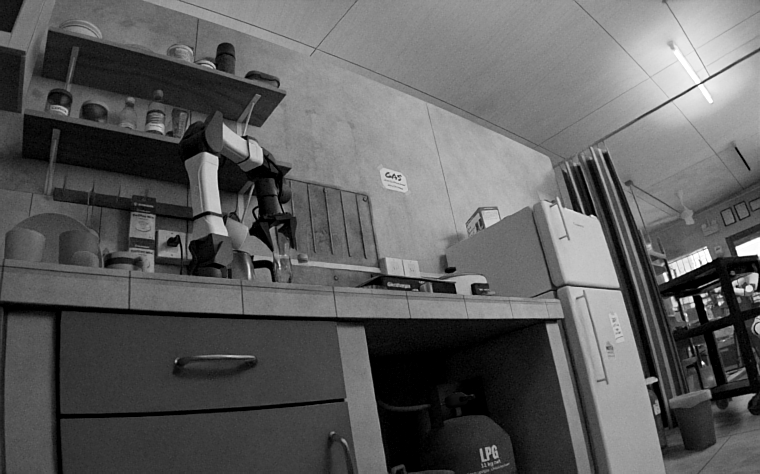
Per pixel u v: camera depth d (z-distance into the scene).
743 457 1.653
